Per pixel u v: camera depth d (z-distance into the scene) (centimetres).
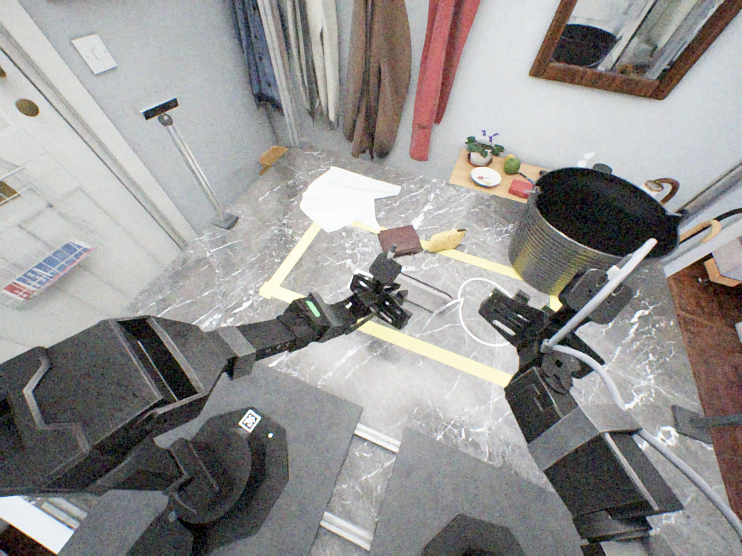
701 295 187.9
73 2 82.1
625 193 73.4
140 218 122.6
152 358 23.5
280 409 56.5
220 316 70.4
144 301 72.0
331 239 86.6
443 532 46.3
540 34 98.7
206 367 22.7
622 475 18.2
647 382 65.3
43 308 102.2
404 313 51.4
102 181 105.4
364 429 55.6
